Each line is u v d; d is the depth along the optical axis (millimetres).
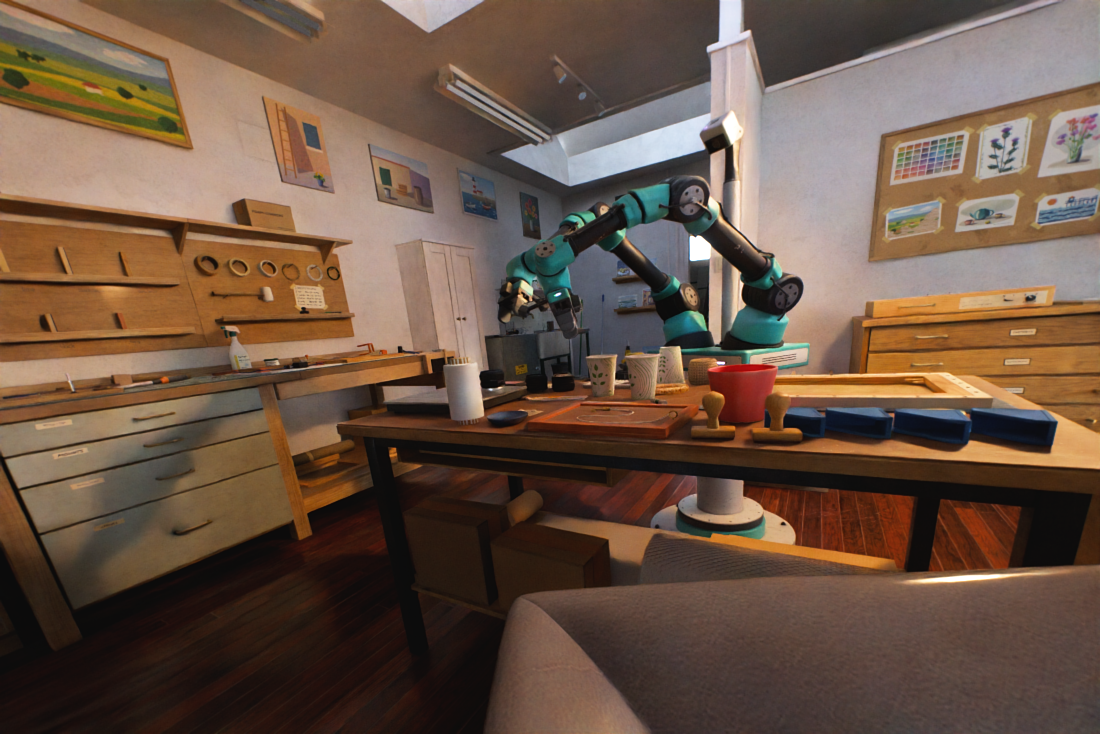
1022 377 1759
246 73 2526
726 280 1543
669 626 333
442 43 2451
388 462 1146
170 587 1807
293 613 1553
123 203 2120
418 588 1223
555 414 884
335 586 1703
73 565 1467
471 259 3814
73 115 1935
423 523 1146
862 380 966
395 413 1174
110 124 2036
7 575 1674
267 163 2651
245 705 1166
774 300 1316
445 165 3880
